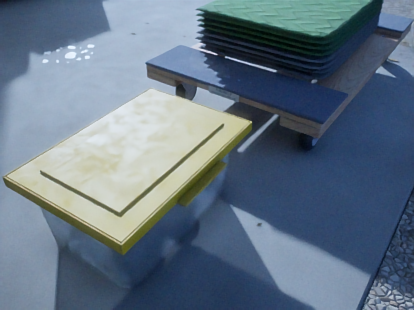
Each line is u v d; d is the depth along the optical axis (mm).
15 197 816
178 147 682
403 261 705
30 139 979
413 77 1287
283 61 941
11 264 685
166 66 993
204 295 643
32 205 799
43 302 629
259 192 840
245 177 878
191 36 1539
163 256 704
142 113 768
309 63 927
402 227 769
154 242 728
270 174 888
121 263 690
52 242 725
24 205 798
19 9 1761
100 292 645
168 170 634
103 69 1296
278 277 673
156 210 569
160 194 594
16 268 679
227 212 792
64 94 1160
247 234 747
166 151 673
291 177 881
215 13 989
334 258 706
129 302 631
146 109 781
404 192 848
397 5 1904
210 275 674
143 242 728
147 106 790
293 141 991
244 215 786
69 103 1120
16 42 1463
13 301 629
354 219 783
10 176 621
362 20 1053
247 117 1077
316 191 846
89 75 1260
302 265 693
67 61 1340
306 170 901
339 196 834
